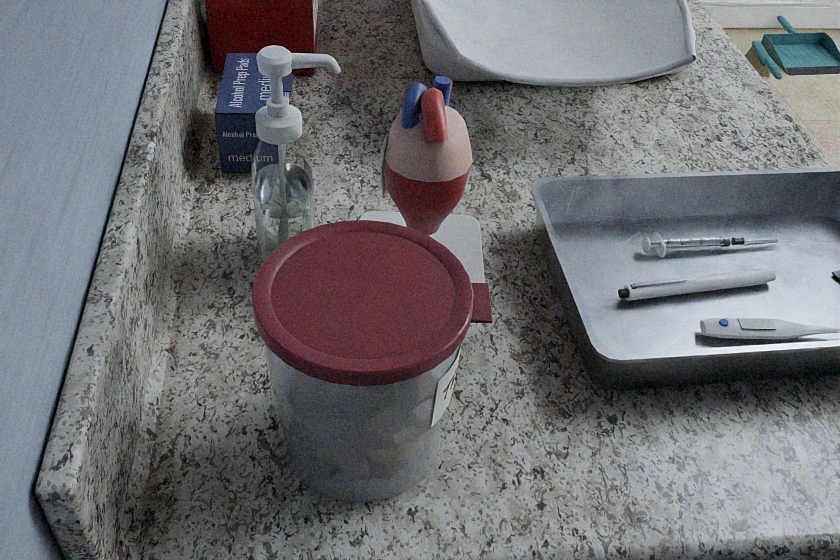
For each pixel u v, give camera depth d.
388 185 0.590
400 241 0.478
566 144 0.796
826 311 0.640
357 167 0.750
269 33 0.830
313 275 0.453
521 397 0.563
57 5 0.442
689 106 0.862
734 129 0.833
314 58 0.546
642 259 0.673
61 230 0.439
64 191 0.446
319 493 0.495
